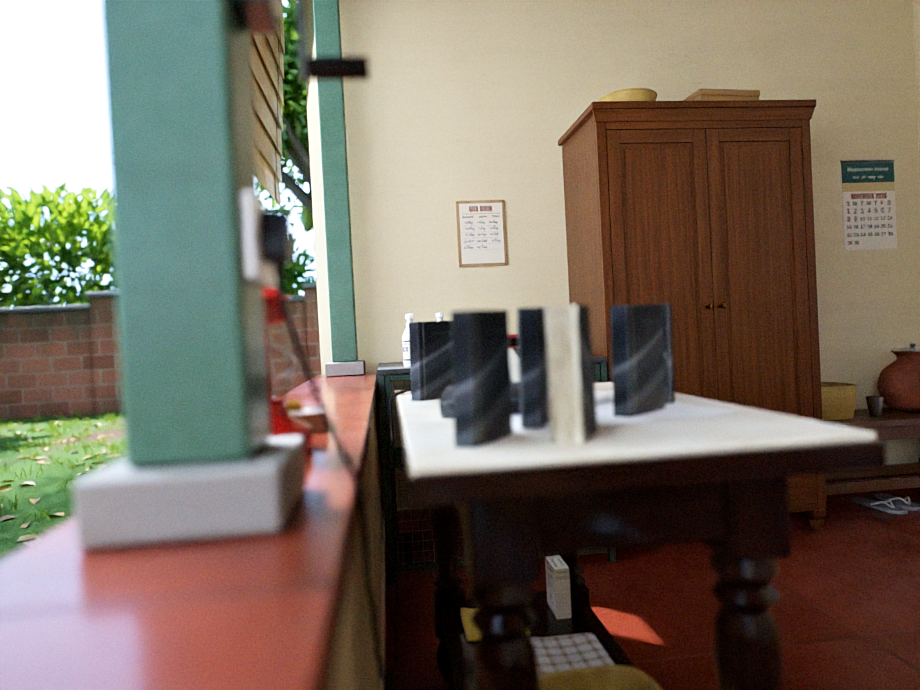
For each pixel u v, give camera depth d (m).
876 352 3.195
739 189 2.575
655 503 0.793
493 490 0.685
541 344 0.893
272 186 2.404
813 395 2.618
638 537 0.791
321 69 0.602
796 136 2.599
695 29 3.069
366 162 2.889
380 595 1.927
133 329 0.540
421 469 0.681
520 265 2.977
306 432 0.902
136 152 0.539
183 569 0.458
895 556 2.335
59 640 0.356
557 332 0.770
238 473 0.523
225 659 0.325
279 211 0.597
